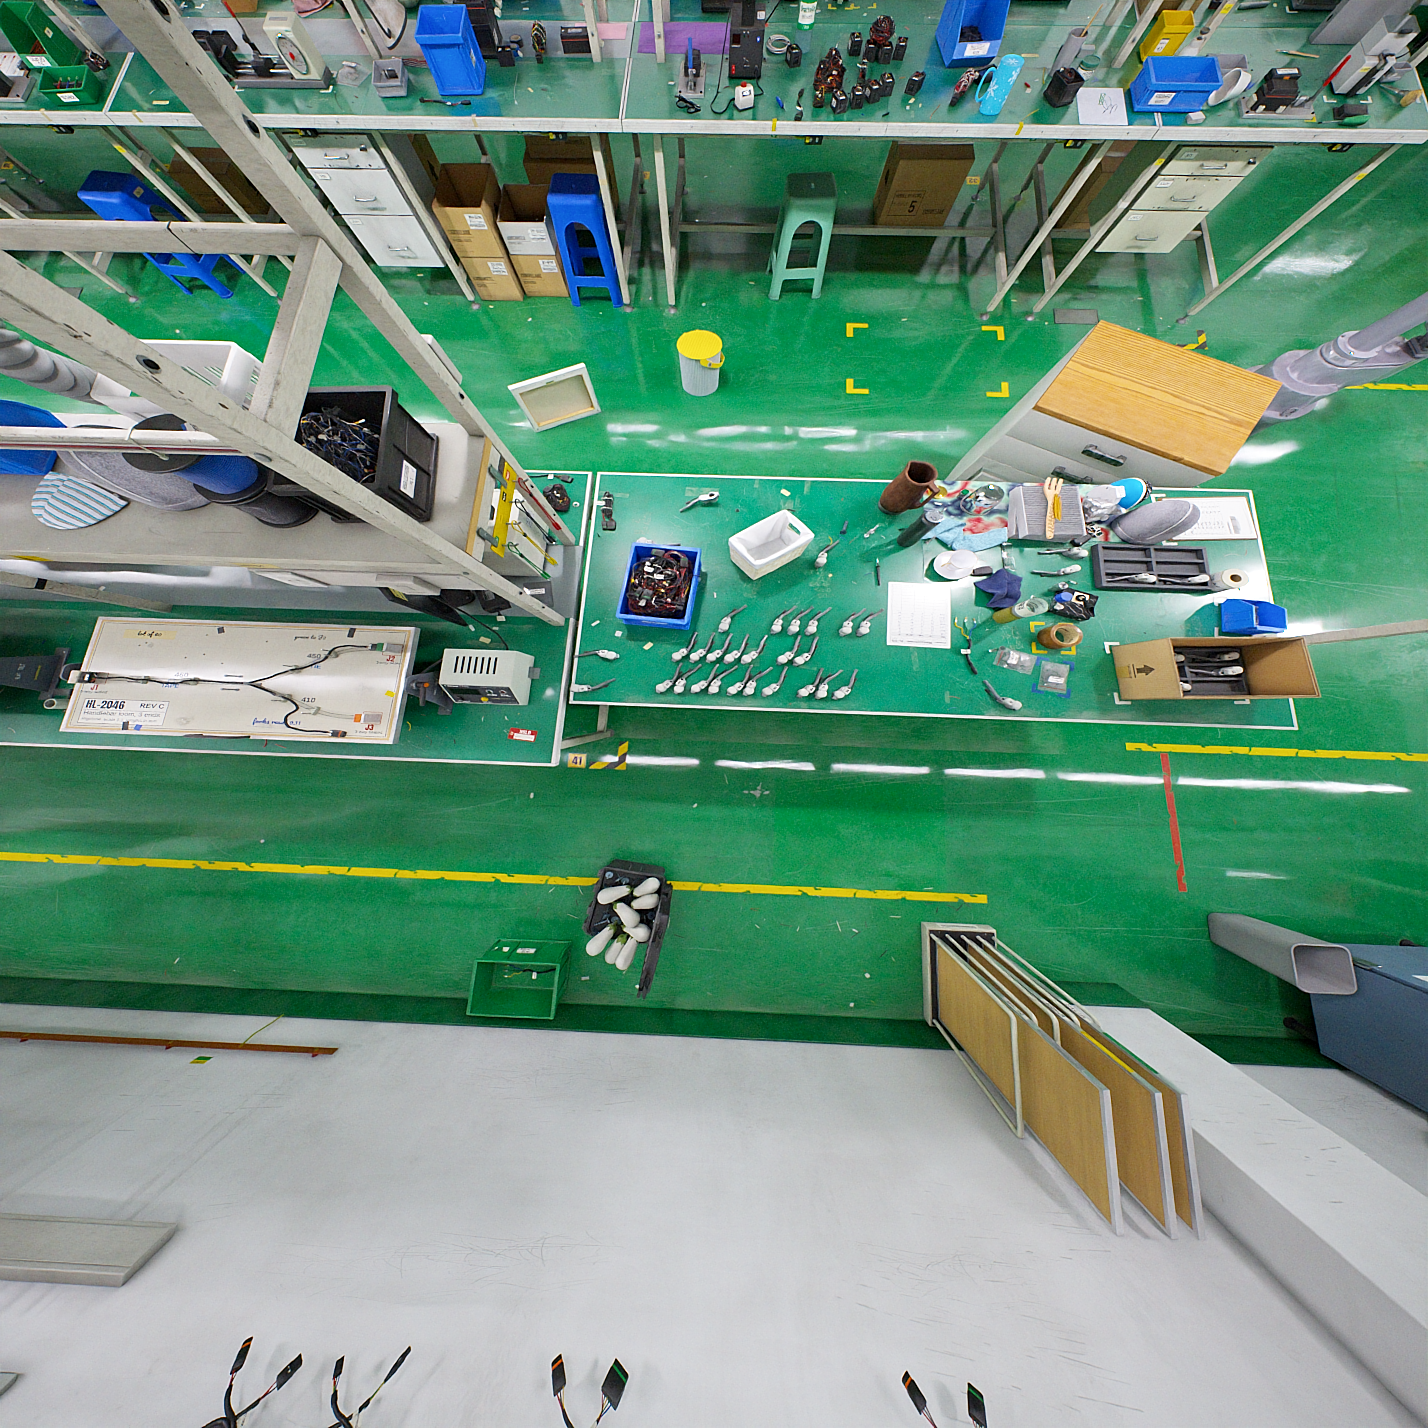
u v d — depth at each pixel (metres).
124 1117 1.223
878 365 2.313
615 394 2.295
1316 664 1.983
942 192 2.296
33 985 1.739
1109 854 1.836
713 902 1.815
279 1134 1.192
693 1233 1.001
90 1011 1.620
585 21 1.697
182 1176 1.080
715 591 1.240
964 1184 1.128
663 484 1.307
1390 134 1.556
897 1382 0.788
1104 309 2.368
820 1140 1.231
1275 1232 0.964
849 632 1.182
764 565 1.125
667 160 2.605
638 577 1.214
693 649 1.208
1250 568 1.237
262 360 2.358
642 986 1.356
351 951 1.793
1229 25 1.657
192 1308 0.849
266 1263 0.920
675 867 1.843
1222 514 1.266
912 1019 1.726
